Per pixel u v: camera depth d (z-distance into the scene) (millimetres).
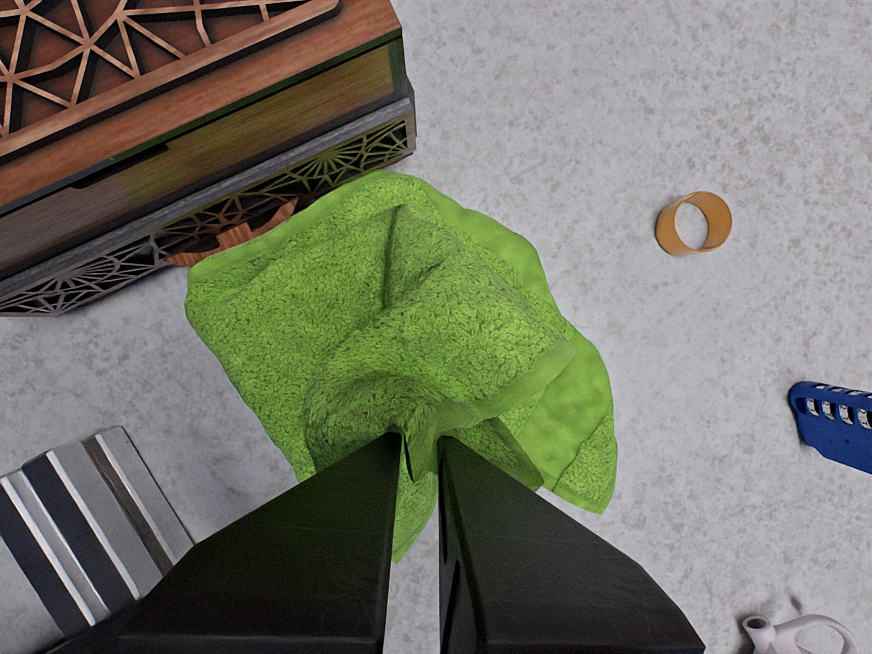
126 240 149
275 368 185
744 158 216
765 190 217
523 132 210
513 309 127
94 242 148
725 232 202
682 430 217
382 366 130
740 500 220
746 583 221
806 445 221
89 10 112
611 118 212
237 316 171
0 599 203
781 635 206
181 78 111
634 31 211
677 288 215
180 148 123
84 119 110
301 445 192
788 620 223
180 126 114
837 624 197
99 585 166
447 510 69
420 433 86
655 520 218
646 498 217
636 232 214
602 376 188
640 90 212
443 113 208
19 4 108
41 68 109
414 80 207
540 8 209
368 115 152
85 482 171
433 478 183
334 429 107
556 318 184
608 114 212
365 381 111
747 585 221
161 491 205
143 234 150
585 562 51
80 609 165
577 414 195
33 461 163
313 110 135
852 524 223
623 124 212
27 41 110
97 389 203
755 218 217
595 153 212
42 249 140
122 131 113
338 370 124
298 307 184
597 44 211
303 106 130
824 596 223
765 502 220
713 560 220
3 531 163
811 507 222
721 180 215
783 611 222
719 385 218
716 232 209
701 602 220
